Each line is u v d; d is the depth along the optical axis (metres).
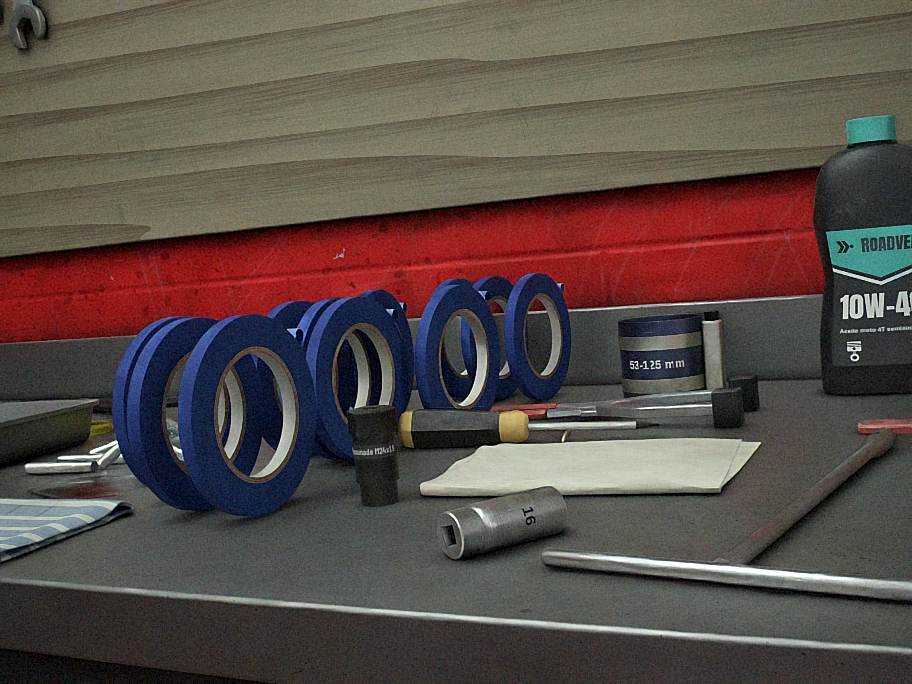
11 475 0.893
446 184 1.192
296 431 0.701
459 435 0.835
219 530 0.638
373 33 1.211
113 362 1.430
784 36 1.019
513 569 0.509
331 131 1.249
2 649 0.621
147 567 0.569
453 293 0.884
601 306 1.145
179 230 1.362
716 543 0.521
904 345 0.897
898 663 0.374
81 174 1.424
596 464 0.710
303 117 1.263
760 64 1.032
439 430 0.837
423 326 0.854
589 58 1.105
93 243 1.428
